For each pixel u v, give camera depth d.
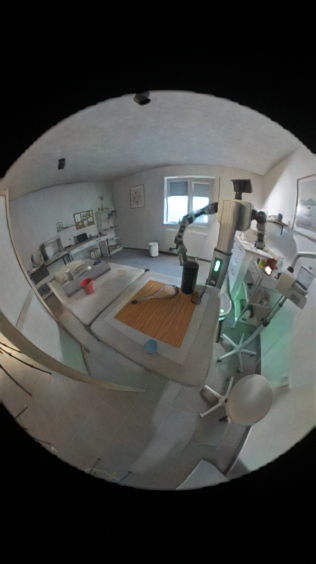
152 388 0.772
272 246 1.132
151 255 2.947
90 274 0.841
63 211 1.475
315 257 0.181
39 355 0.075
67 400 0.452
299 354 0.345
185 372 0.373
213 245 2.479
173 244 2.774
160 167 1.647
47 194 0.837
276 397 0.315
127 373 0.869
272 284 0.753
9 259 0.154
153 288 0.787
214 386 0.758
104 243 2.911
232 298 1.666
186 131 0.379
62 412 0.303
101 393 0.652
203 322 0.569
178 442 0.327
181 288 0.740
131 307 0.645
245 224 0.646
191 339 0.492
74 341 0.762
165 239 2.912
